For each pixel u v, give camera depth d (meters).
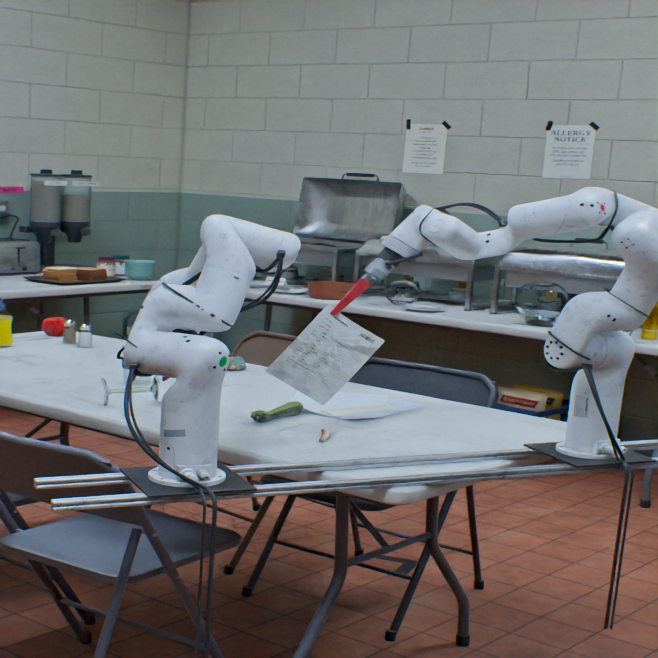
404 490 2.121
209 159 6.253
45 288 4.899
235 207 6.182
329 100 5.724
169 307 2.009
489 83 5.182
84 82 5.800
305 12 5.747
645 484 4.176
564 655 2.883
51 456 2.214
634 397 4.948
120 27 5.896
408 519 3.930
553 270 4.512
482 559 3.562
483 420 2.718
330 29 5.668
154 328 2.026
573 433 2.335
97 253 6.073
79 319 6.071
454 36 5.259
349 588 3.270
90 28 5.763
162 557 2.288
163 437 2.002
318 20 5.705
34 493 2.364
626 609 3.206
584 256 4.457
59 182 5.474
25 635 2.857
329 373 2.448
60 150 5.774
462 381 3.177
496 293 4.675
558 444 2.385
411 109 5.445
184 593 2.359
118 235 6.152
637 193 4.830
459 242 2.328
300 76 5.814
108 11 5.822
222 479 2.026
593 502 4.232
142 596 3.142
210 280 2.004
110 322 6.229
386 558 3.531
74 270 5.121
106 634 2.237
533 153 5.094
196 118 6.273
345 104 5.669
